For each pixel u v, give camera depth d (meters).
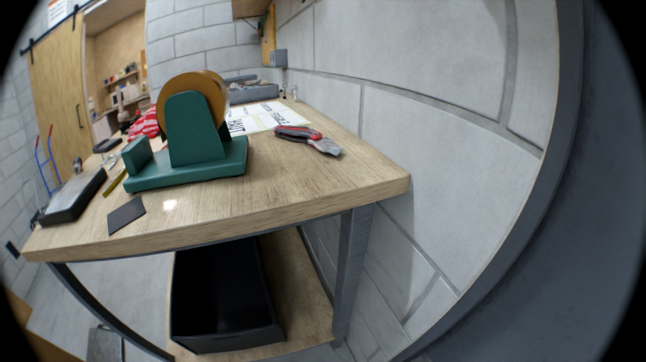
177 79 0.209
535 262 0.198
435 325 0.253
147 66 1.138
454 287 0.223
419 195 0.270
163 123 0.231
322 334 0.656
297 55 0.645
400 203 0.314
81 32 0.522
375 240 0.412
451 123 0.197
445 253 0.235
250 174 0.278
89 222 0.175
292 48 0.682
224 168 0.259
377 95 0.311
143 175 0.239
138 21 1.935
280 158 0.316
